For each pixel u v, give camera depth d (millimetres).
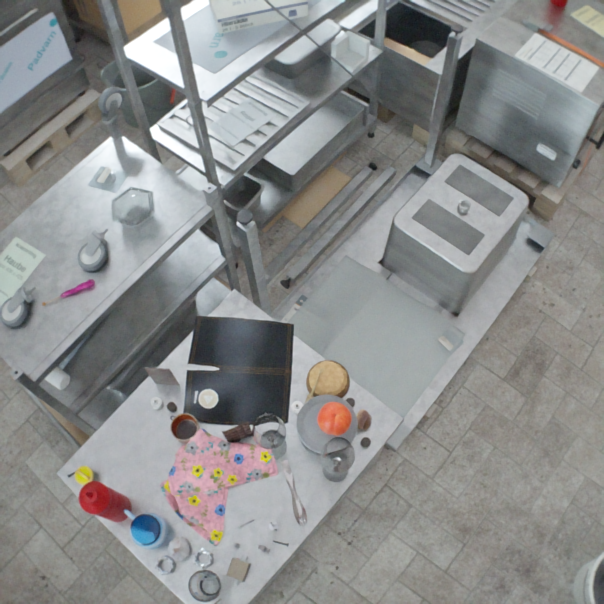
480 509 2027
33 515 2028
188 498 1450
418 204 2219
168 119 2126
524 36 2160
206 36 1783
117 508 1354
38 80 2494
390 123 2865
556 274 2462
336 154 2569
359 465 1510
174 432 1524
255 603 1894
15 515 2025
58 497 2062
